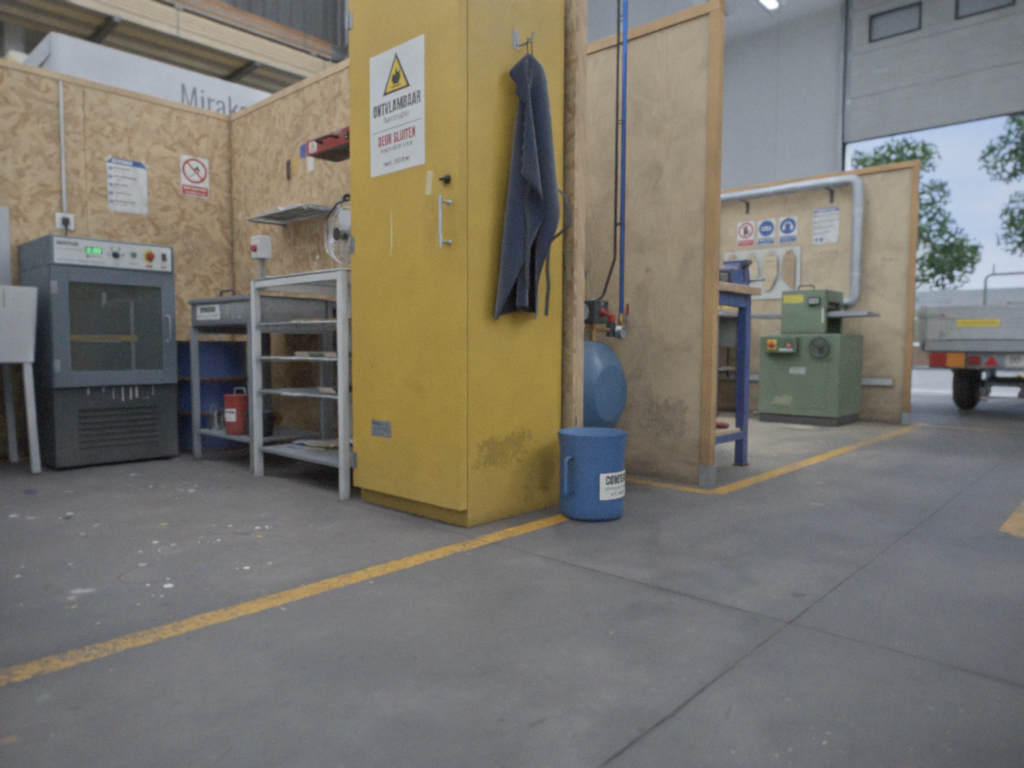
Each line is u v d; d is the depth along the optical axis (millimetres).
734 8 11141
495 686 1239
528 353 2494
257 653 1366
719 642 1427
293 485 2999
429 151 2302
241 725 1107
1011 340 5602
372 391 2574
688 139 3006
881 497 2806
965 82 9033
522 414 2486
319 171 3718
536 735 1083
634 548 2088
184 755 1025
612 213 3286
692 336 3035
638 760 1019
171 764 1003
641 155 3166
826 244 5845
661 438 3162
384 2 2426
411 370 2416
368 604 1628
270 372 3974
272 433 3428
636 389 3240
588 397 2868
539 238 2354
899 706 1173
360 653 1369
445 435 2311
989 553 2047
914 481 3142
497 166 2334
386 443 2530
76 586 1737
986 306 5704
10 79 3526
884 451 4042
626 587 1750
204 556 1990
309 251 3818
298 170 3857
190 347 3664
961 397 6672
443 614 1570
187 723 1112
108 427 3429
